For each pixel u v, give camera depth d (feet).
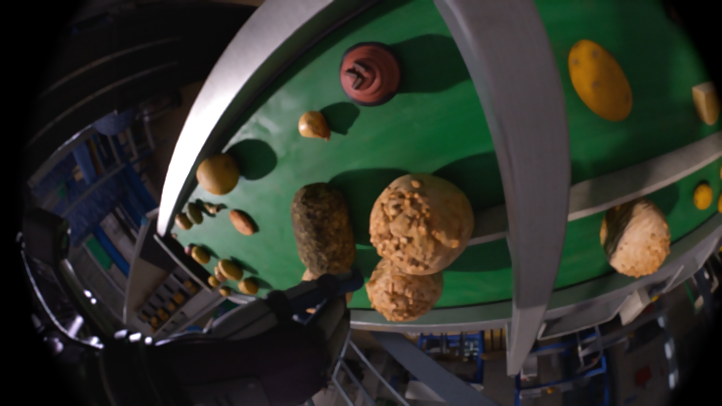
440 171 0.825
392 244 0.598
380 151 0.840
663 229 0.271
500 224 0.739
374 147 0.836
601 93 0.307
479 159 0.743
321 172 0.988
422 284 0.855
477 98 0.606
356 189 0.999
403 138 0.779
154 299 4.233
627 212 0.444
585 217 0.716
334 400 19.019
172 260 4.353
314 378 0.254
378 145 0.825
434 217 0.554
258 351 0.213
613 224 0.515
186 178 1.155
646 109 0.296
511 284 1.160
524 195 0.202
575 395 7.486
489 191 0.814
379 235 0.617
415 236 0.558
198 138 0.839
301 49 0.645
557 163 0.166
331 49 0.615
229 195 1.345
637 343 1.467
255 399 0.182
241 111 0.889
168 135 5.112
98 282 10.409
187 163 1.006
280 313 0.280
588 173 0.597
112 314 10.930
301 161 0.976
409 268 0.646
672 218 0.403
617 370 2.773
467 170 0.787
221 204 1.465
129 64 0.566
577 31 0.308
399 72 0.526
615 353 3.461
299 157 0.963
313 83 0.715
